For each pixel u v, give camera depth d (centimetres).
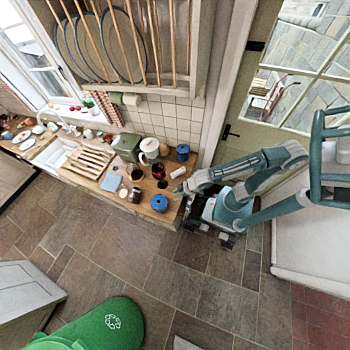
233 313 105.1
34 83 126.0
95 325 68.3
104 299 115.5
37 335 61.7
